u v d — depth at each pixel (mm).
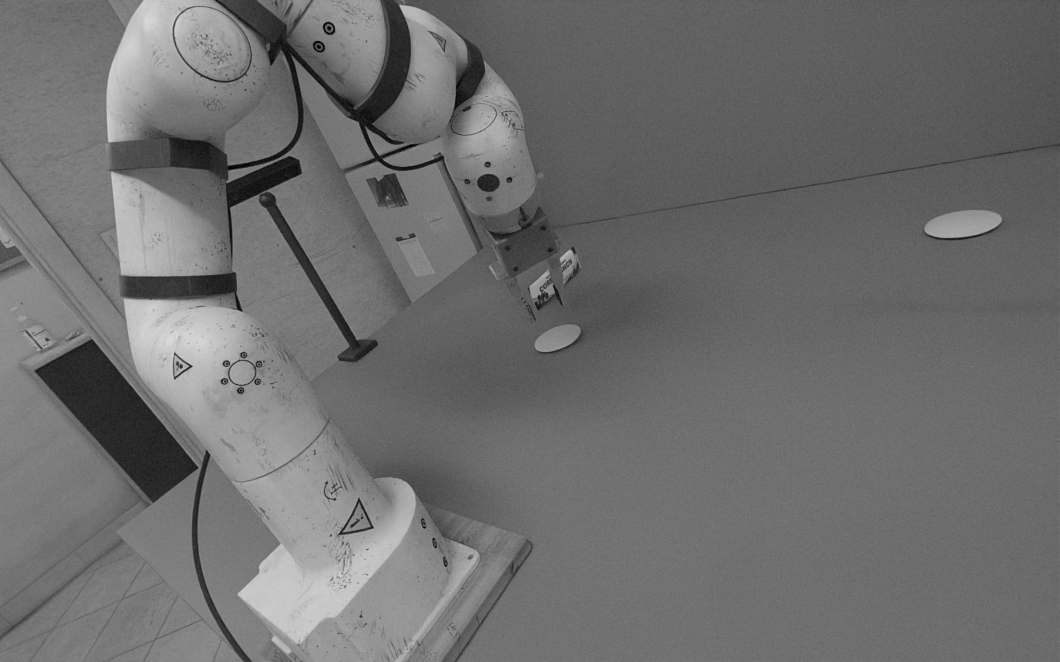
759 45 848
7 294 2282
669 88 961
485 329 930
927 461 401
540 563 459
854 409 470
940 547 347
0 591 2250
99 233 1377
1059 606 297
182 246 437
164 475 2477
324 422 399
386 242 1857
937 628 310
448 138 490
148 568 2255
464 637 416
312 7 374
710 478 466
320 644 373
